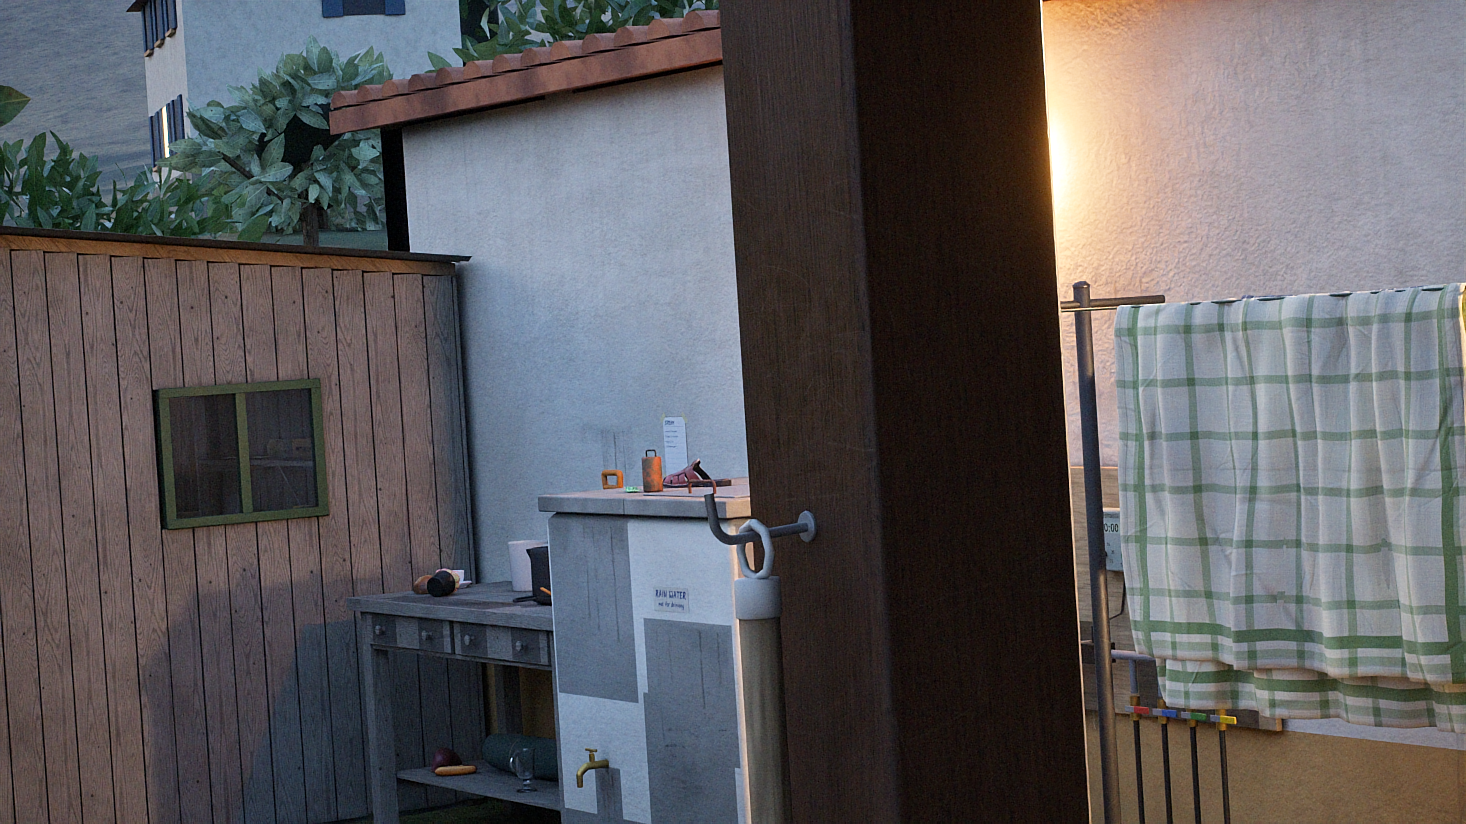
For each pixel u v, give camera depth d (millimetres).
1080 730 1867
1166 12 8696
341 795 12092
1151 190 8801
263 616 11939
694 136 10842
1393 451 6192
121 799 11655
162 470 11740
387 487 12198
